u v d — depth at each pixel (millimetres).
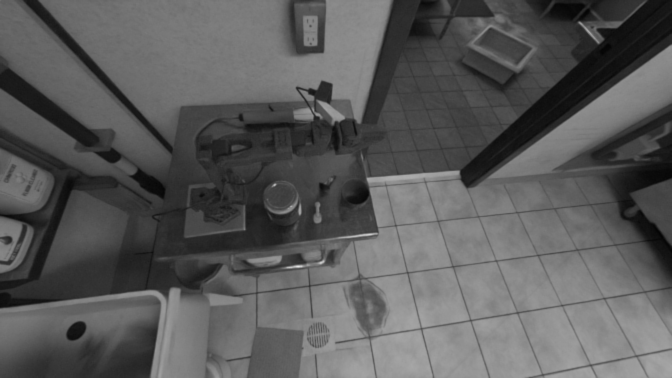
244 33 604
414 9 589
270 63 687
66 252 1028
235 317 1309
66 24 538
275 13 572
